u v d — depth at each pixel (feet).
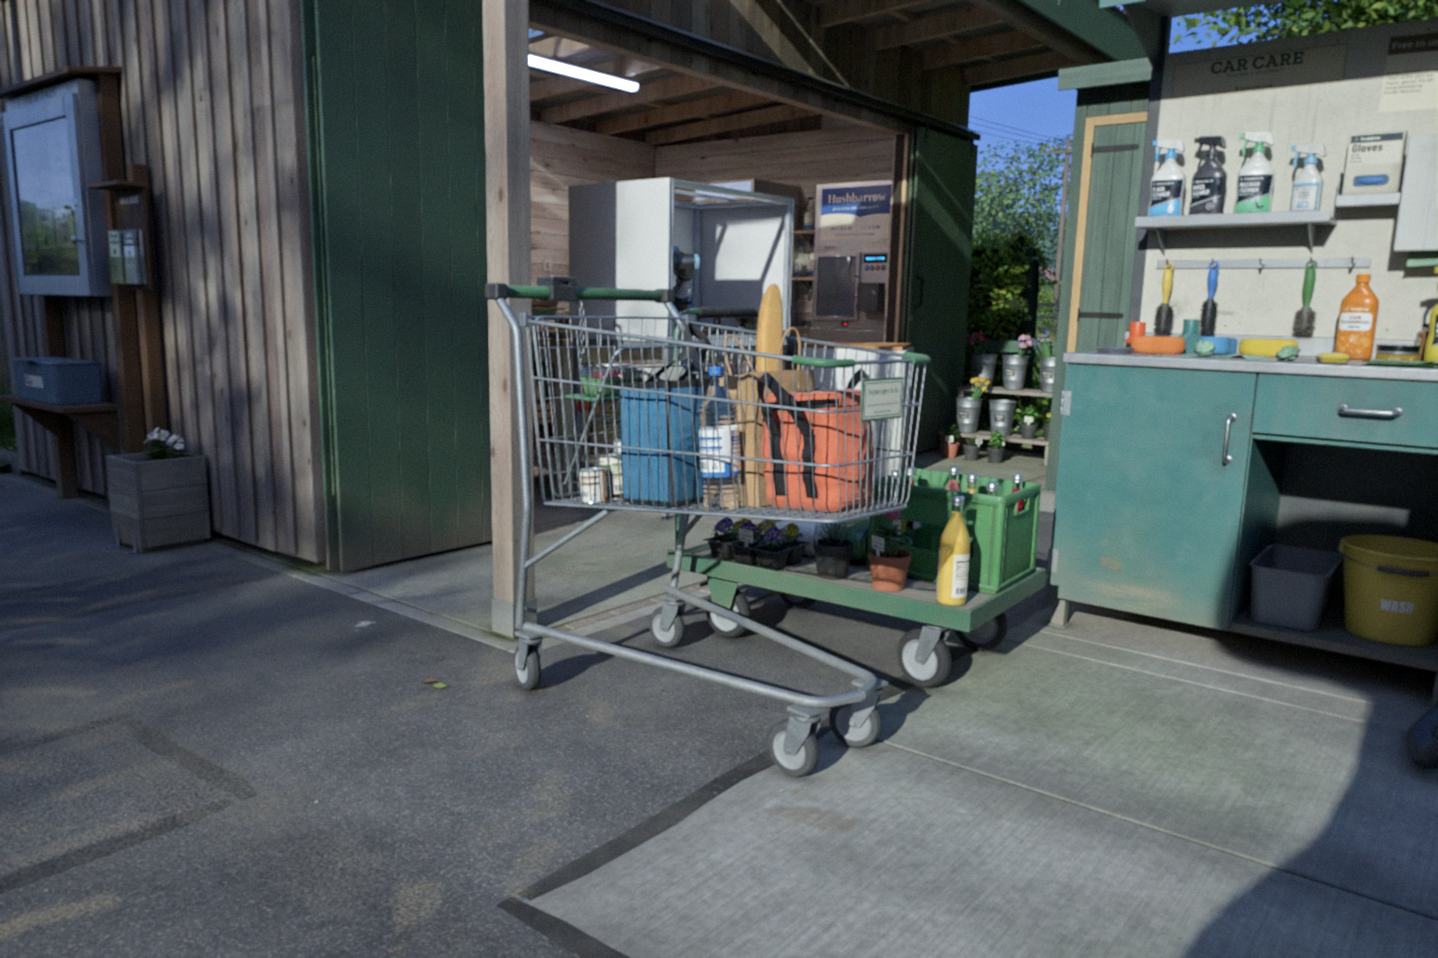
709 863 6.056
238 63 11.878
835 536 9.923
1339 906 5.747
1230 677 9.358
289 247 11.680
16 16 15.830
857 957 5.206
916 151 21.584
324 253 11.517
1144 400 9.821
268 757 7.331
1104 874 6.026
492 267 9.517
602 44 14.837
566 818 6.548
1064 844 6.357
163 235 13.532
